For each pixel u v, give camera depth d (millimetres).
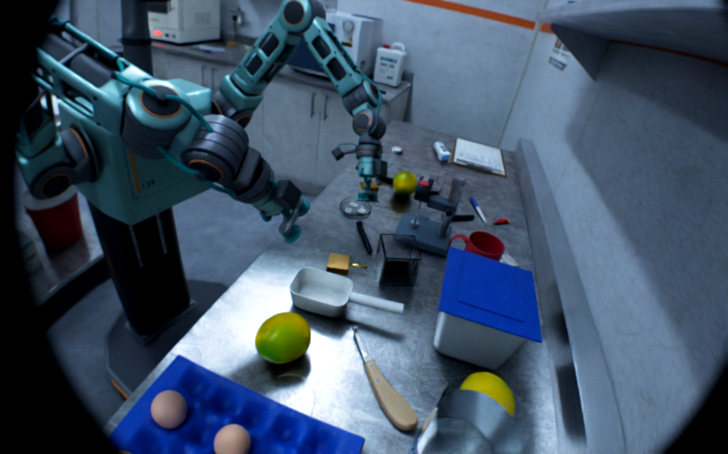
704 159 421
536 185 1096
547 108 1439
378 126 803
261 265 676
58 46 316
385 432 444
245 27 2748
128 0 598
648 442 348
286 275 666
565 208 922
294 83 2157
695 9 192
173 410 358
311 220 839
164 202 787
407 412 460
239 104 891
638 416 392
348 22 1946
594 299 625
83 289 1448
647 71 644
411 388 510
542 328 665
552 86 1450
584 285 684
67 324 1263
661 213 494
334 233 811
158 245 1026
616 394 459
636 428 384
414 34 2439
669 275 435
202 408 394
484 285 563
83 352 1186
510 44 2299
